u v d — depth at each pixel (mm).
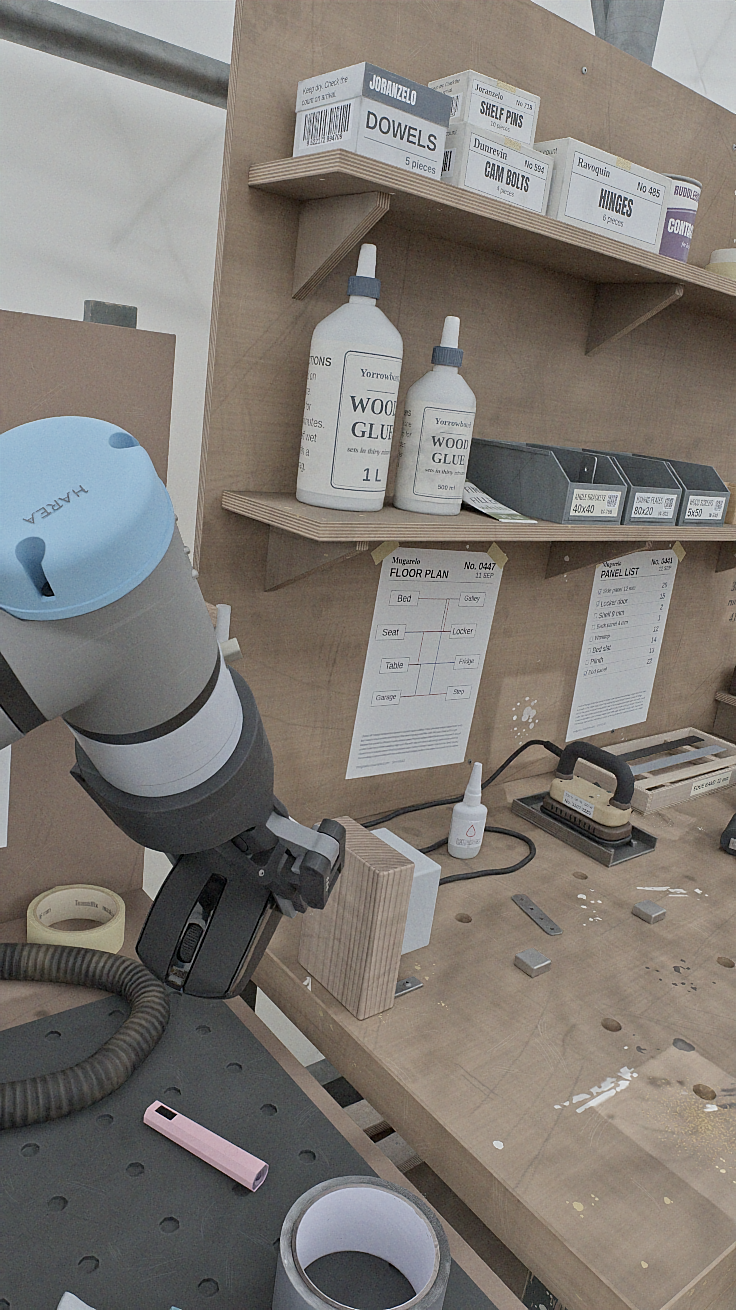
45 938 856
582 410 1219
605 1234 623
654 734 1584
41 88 1049
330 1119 725
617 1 1174
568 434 1216
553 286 1118
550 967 922
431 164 815
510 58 978
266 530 969
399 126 784
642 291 1114
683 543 1462
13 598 252
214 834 376
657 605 1468
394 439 1038
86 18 949
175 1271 579
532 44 990
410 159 800
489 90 848
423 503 931
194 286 1236
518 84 995
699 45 1691
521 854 1150
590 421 1235
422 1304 520
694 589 1524
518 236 918
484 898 1036
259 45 808
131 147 1132
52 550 242
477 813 1100
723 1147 713
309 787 1118
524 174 884
